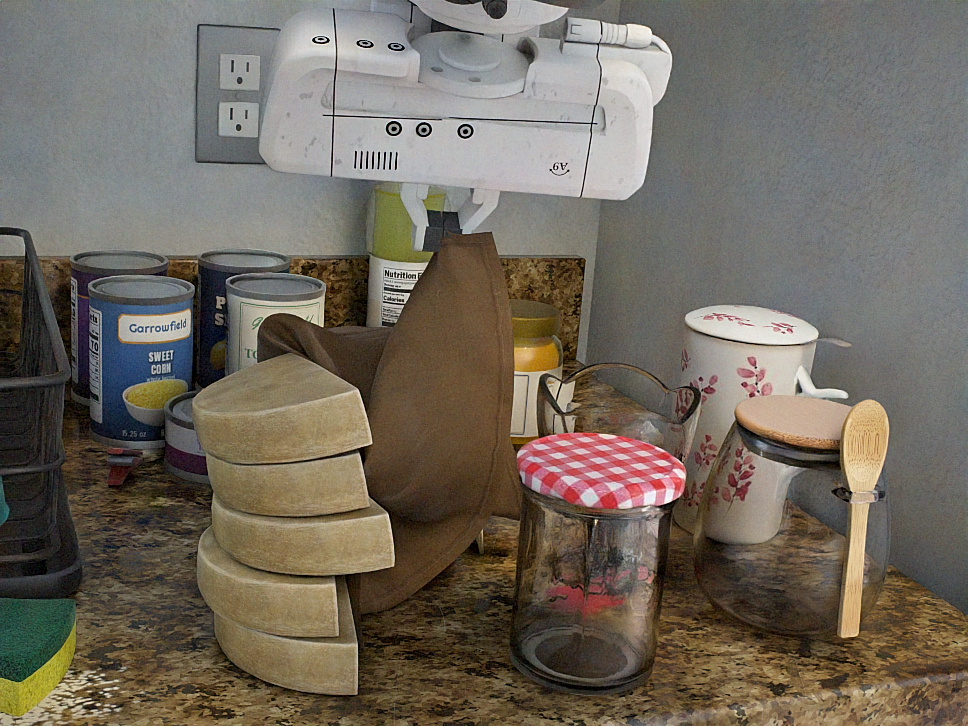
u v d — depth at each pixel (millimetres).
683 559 848
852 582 713
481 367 744
